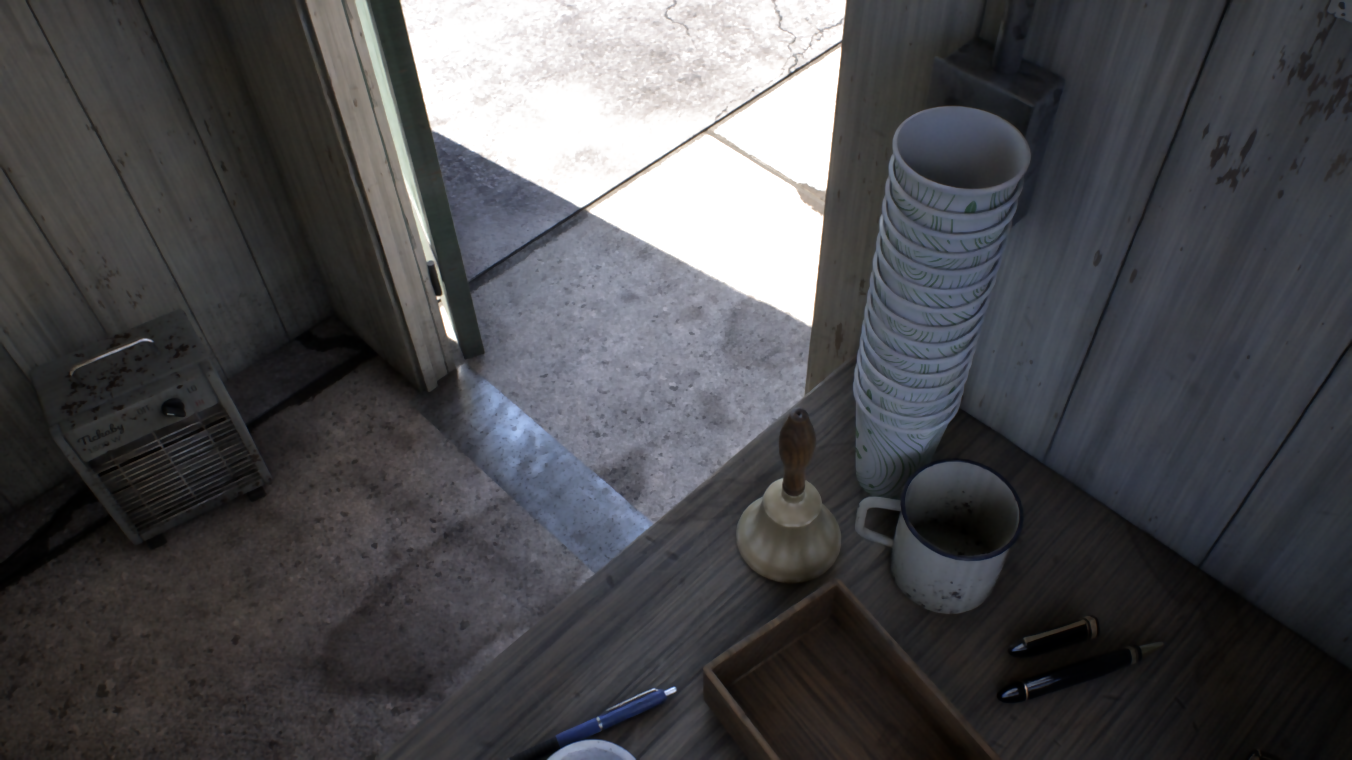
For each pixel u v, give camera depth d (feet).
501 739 2.522
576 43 9.488
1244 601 2.726
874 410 2.625
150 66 5.624
